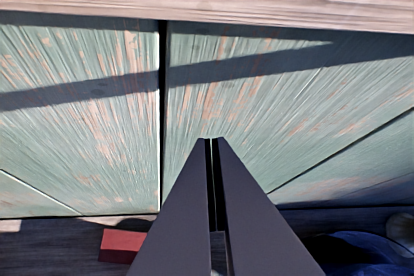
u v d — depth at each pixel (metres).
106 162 0.248
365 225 0.591
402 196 0.518
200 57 0.123
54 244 0.505
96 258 0.507
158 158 0.247
